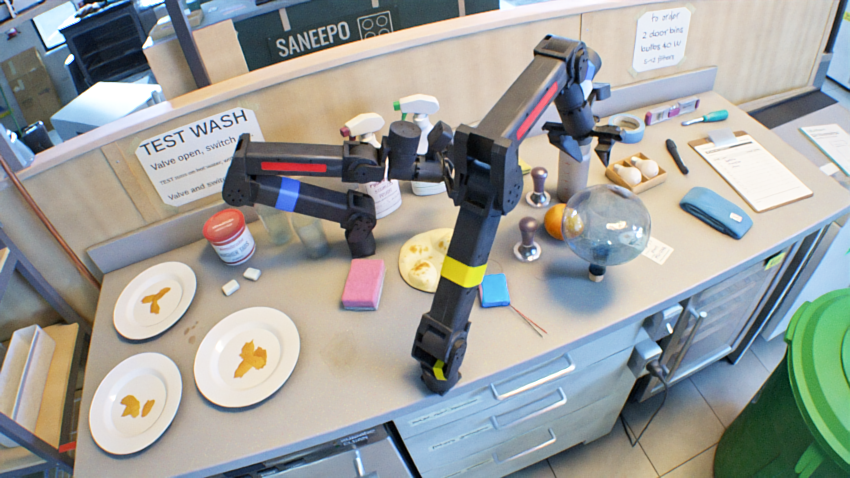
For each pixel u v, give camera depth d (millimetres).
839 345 924
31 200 880
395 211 1148
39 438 812
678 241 991
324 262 1050
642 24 1204
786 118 1444
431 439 992
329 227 1131
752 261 950
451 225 1095
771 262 1184
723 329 1621
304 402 807
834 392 847
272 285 1015
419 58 1069
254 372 853
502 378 846
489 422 1038
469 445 1097
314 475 922
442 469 1155
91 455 734
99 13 3270
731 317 1519
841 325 960
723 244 970
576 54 692
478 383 826
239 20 2609
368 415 782
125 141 925
